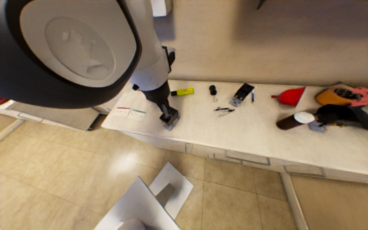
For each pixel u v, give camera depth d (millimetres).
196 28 367
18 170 1307
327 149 320
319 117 340
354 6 258
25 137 1611
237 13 312
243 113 428
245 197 916
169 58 174
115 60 70
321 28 305
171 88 573
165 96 213
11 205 1089
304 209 758
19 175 1268
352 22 283
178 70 557
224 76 533
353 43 321
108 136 1447
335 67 392
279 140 351
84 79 59
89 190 1087
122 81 80
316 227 678
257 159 509
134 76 137
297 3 272
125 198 413
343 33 305
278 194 902
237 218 847
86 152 1344
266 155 332
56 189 1129
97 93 68
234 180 995
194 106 480
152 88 165
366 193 508
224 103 470
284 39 346
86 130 1553
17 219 1013
